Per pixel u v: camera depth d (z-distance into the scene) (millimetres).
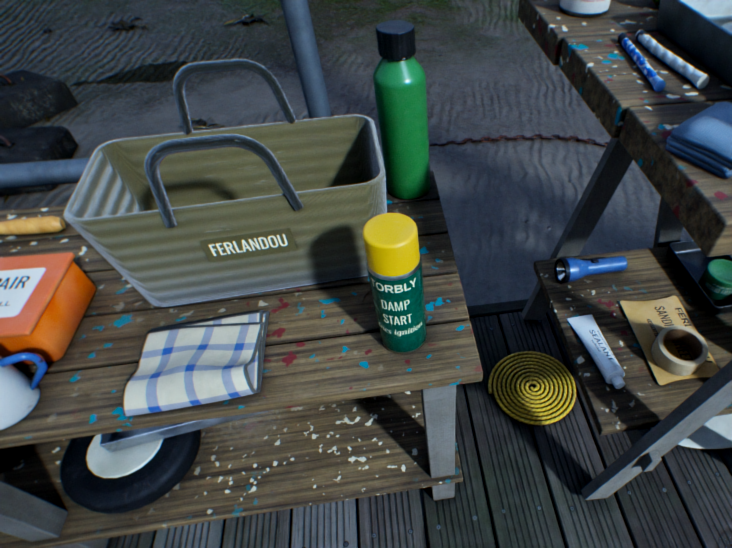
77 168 834
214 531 983
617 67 546
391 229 496
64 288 634
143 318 668
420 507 1018
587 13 644
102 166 634
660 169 440
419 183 826
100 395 587
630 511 1012
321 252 658
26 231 763
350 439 967
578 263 1031
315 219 608
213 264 632
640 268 1100
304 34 726
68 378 603
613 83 519
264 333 648
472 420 1153
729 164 391
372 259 503
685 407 734
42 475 915
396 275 513
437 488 967
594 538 976
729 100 494
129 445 875
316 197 580
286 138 698
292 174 741
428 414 706
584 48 581
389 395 1034
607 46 586
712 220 378
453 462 870
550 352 1281
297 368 615
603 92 518
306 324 662
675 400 874
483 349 1288
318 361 622
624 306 1016
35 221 762
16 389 550
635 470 903
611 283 1068
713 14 631
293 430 979
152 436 875
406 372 611
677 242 1107
